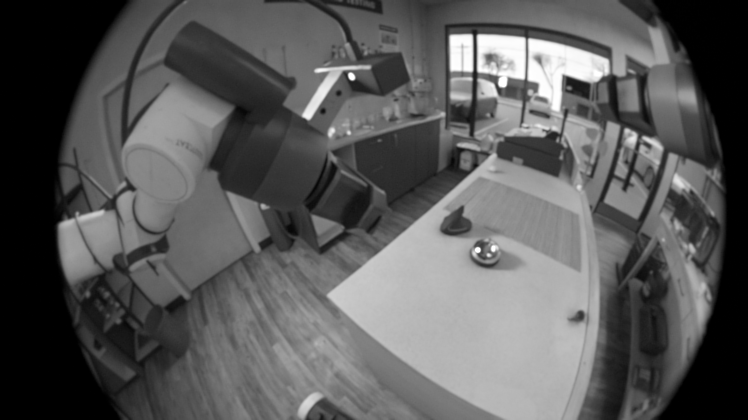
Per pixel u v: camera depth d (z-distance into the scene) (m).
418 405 0.624
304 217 1.607
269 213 1.590
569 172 0.965
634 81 0.061
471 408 0.248
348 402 0.813
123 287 0.589
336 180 0.176
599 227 1.780
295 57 1.378
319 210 0.180
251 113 0.107
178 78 0.068
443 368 0.297
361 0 1.486
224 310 1.237
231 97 0.091
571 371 0.218
